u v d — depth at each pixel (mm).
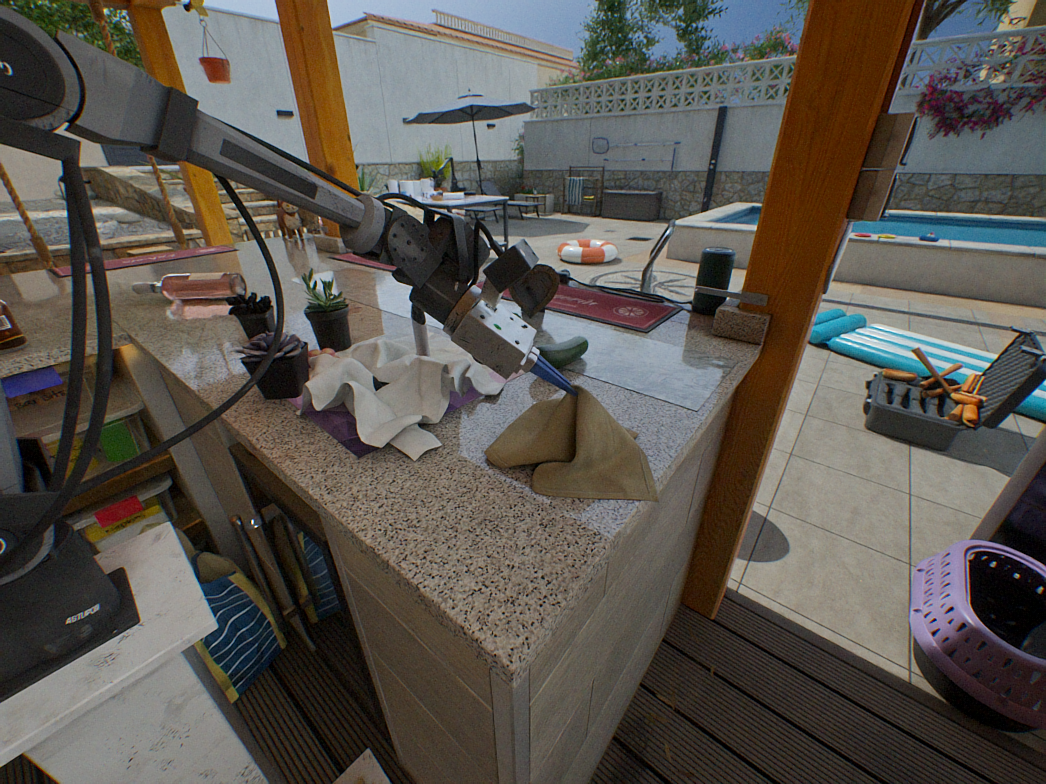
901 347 2899
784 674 1181
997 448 2061
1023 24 8491
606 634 684
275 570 1128
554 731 607
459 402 703
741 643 1258
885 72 664
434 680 581
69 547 318
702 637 1275
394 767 1011
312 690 1162
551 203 11144
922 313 3797
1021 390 1784
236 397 365
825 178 757
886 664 1197
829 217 774
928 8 7957
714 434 941
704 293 960
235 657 1102
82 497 1069
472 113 8983
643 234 7827
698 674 1184
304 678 1189
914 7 643
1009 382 1898
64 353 948
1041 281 3865
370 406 603
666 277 5035
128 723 357
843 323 3224
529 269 451
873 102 684
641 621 903
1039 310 3839
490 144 13011
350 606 726
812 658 1216
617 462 551
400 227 427
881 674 1174
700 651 1239
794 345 888
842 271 4769
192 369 833
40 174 6340
